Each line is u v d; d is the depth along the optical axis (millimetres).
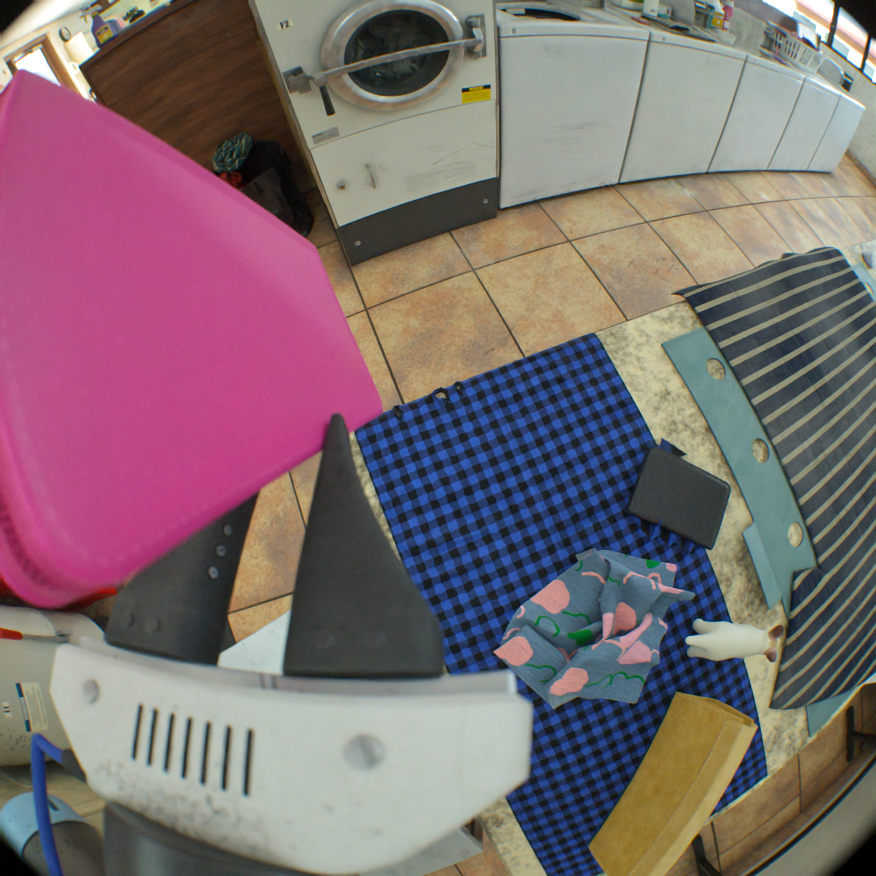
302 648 73
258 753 53
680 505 390
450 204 1538
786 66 913
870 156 1623
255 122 1396
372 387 213
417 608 79
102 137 52
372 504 440
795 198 1686
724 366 447
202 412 72
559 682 338
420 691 69
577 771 323
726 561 378
